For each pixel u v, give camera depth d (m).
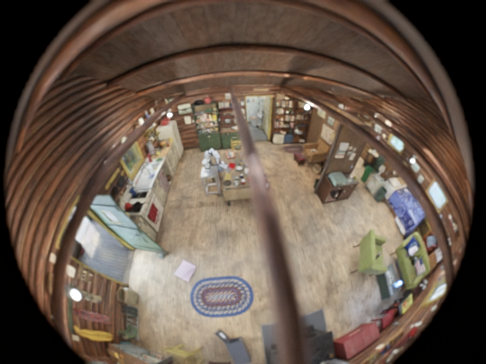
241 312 1.978
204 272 2.584
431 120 1.249
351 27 0.698
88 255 2.440
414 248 1.364
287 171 4.694
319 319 1.652
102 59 1.016
